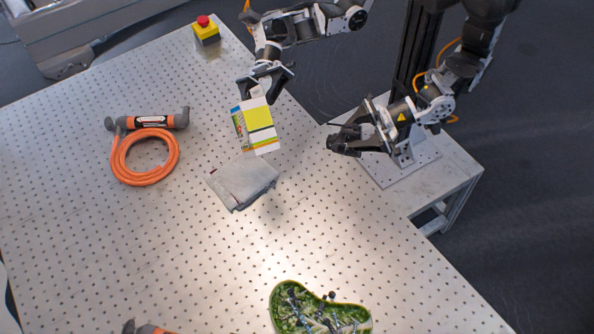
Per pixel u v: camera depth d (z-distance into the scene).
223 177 1.108
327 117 2.157
